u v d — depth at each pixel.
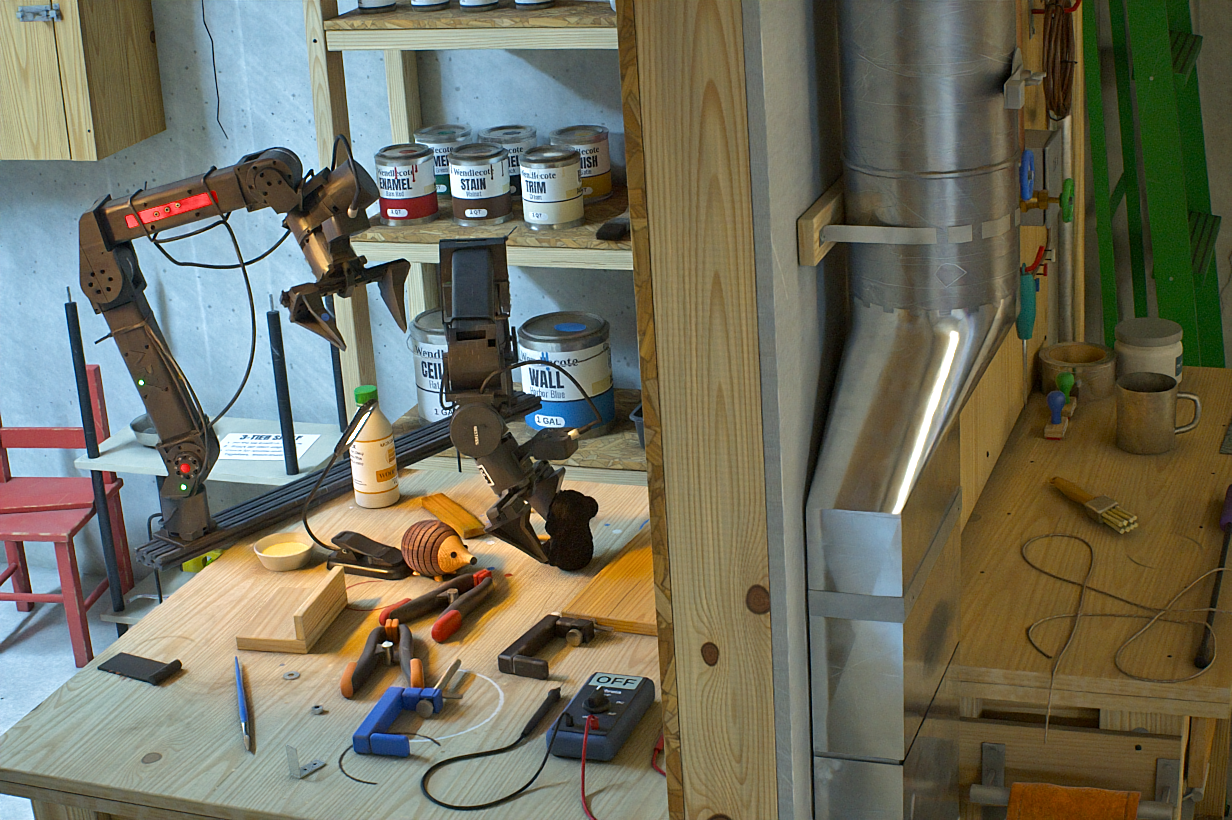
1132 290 3.678
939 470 1.945
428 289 4.115
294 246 4.243
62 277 4.472
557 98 3.934
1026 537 2.437
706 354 1.752
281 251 4.257
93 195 4.371
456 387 2.595
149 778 2.206
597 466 3.758
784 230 1.730
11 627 4.481
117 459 4.214
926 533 1.905
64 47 3.964
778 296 1.724
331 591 2.535
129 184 4.330
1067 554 2.385
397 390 4.275
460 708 2.315
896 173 1.749
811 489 1.829
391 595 2.604
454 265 2.747
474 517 2.818
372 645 2.426
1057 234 3.158
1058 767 2.184
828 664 1.874
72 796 2.219
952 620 2.054
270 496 2.880
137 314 2.644
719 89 1.668
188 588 2.661
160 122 4.229
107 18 4.020
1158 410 2.618
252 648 2.481
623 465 3.739
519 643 2.406
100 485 4.249
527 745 2.227
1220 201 3.566
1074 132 3.053
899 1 1.699
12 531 4.186
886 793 1.900
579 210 3.700
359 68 4.054
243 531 2.803
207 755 2.247
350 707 2.333
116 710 2.357
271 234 4.252
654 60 1.679
